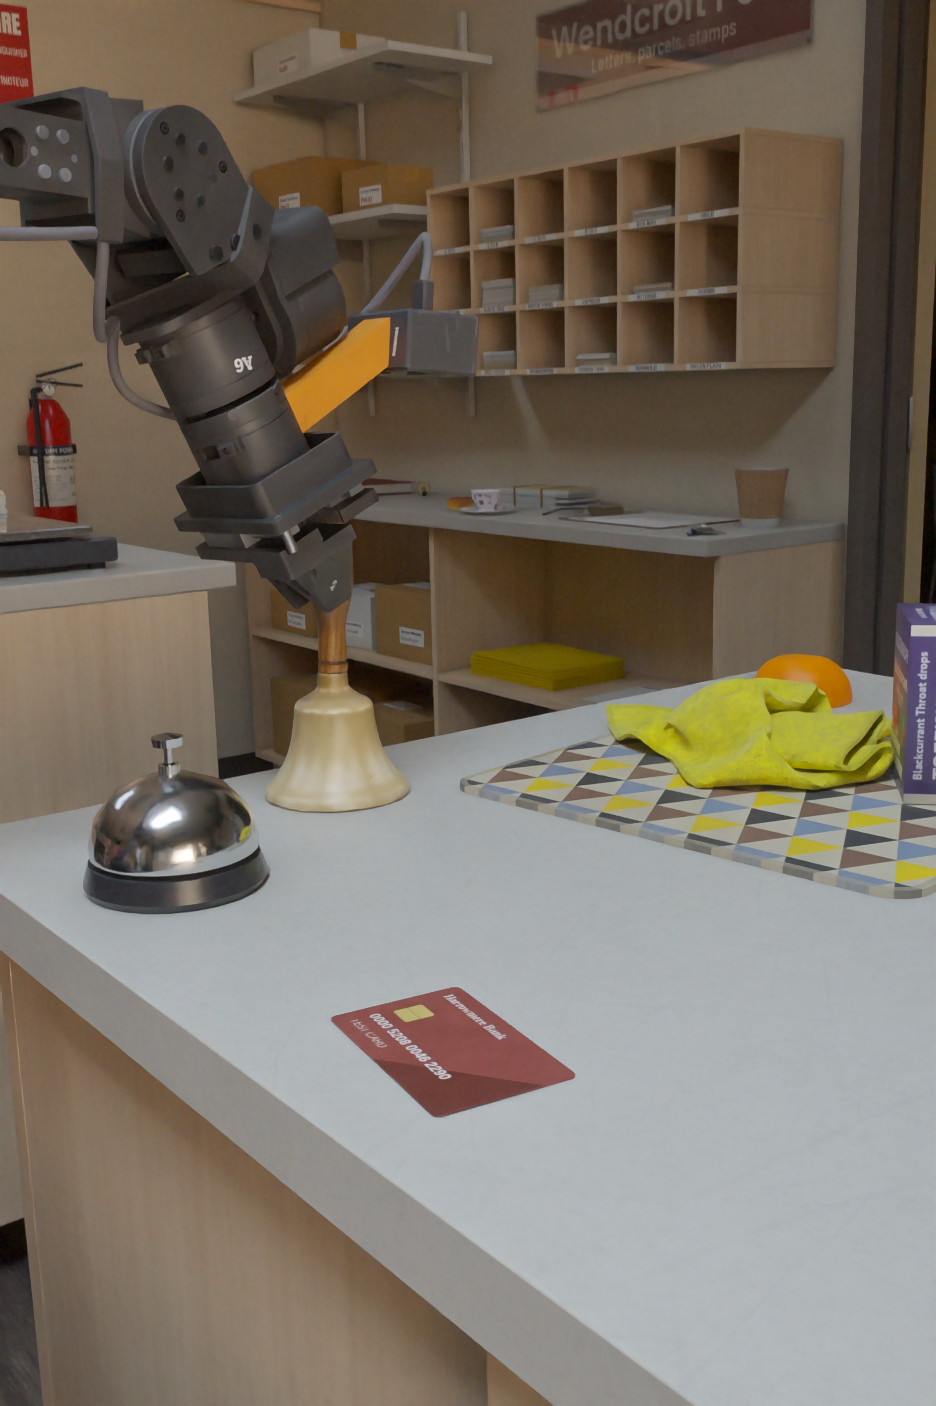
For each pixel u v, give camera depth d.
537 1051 0.497
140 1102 0.652
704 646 3.156
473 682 3.277
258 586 4.069
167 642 1.860
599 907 0.633
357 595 3.690
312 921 0.624
